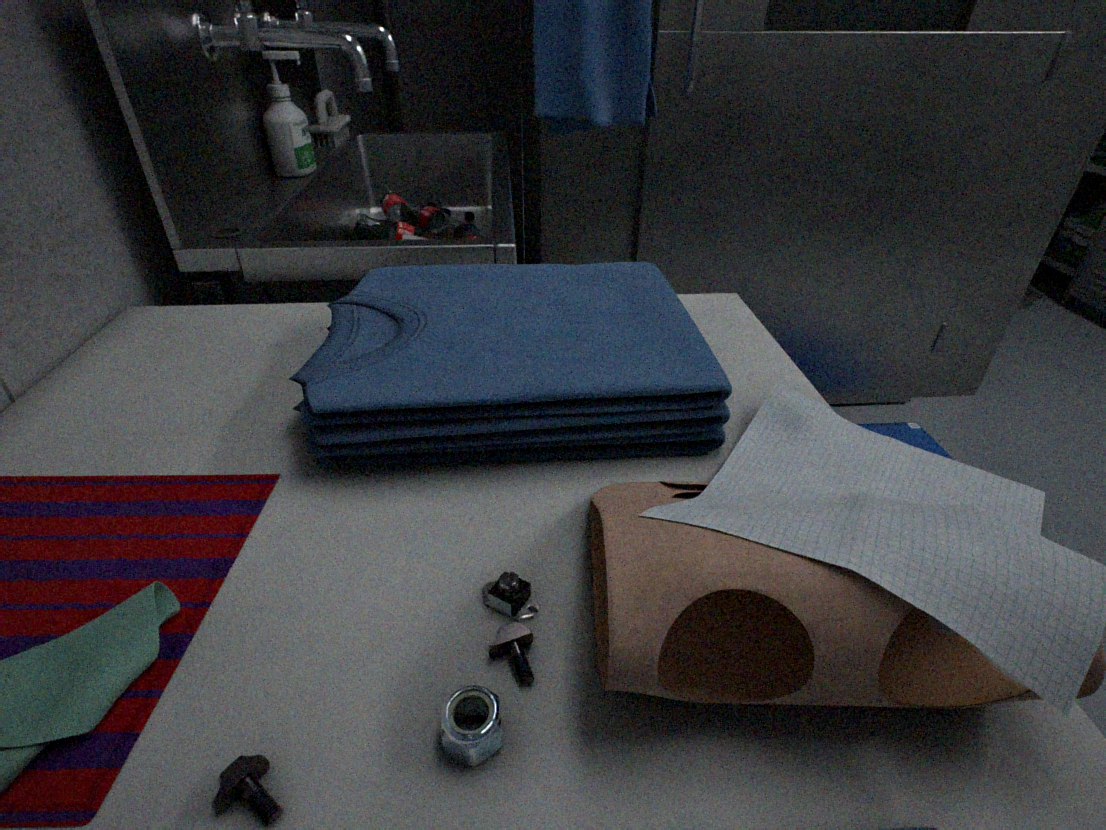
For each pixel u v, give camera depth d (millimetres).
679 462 484
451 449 467
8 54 566
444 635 351
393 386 467
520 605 362
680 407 467
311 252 749
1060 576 284
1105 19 1448
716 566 280
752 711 315
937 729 308
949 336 1921
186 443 499
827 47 1396
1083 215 2745
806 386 582
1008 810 278
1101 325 2521
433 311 575
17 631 350
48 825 269
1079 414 1973
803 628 356
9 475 464
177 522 423
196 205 775
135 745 298
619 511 334
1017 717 314
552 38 1308
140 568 389
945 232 1676
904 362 1913
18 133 574
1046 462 1765
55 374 587
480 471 473
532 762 293
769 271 1700
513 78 2466
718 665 332
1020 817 276
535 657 339
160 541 408
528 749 298
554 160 1528
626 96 1365
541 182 1555
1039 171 1643
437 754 296
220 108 853
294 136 999
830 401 1978
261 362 611
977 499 450
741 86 1428
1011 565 284
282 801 278
